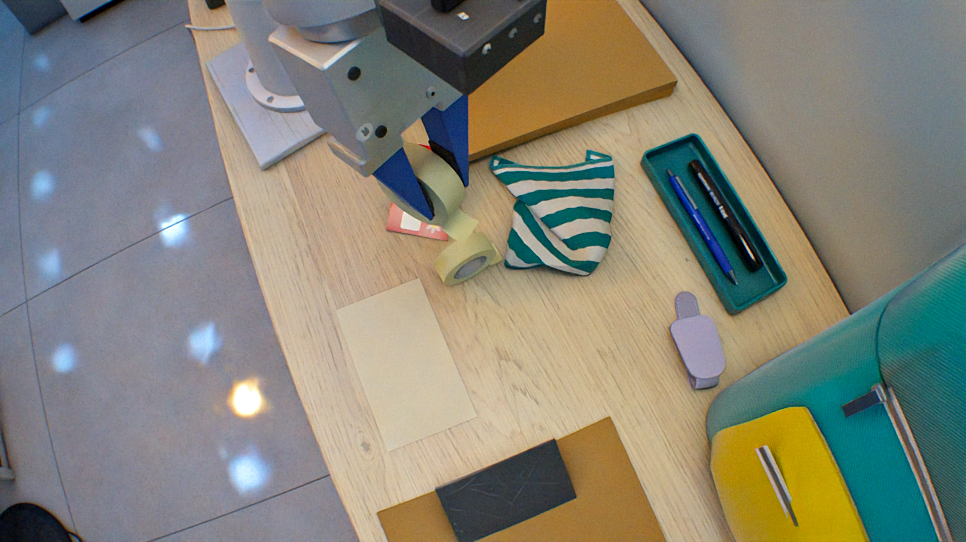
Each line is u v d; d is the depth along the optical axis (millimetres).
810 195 588
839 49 460
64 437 1364
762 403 423
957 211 397
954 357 217
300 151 640
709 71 670
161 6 1907
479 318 578
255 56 581
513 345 569
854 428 311
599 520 510
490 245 558
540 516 511
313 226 609
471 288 588
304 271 592
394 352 565
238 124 640
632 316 581
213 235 1581
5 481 1301
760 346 571
